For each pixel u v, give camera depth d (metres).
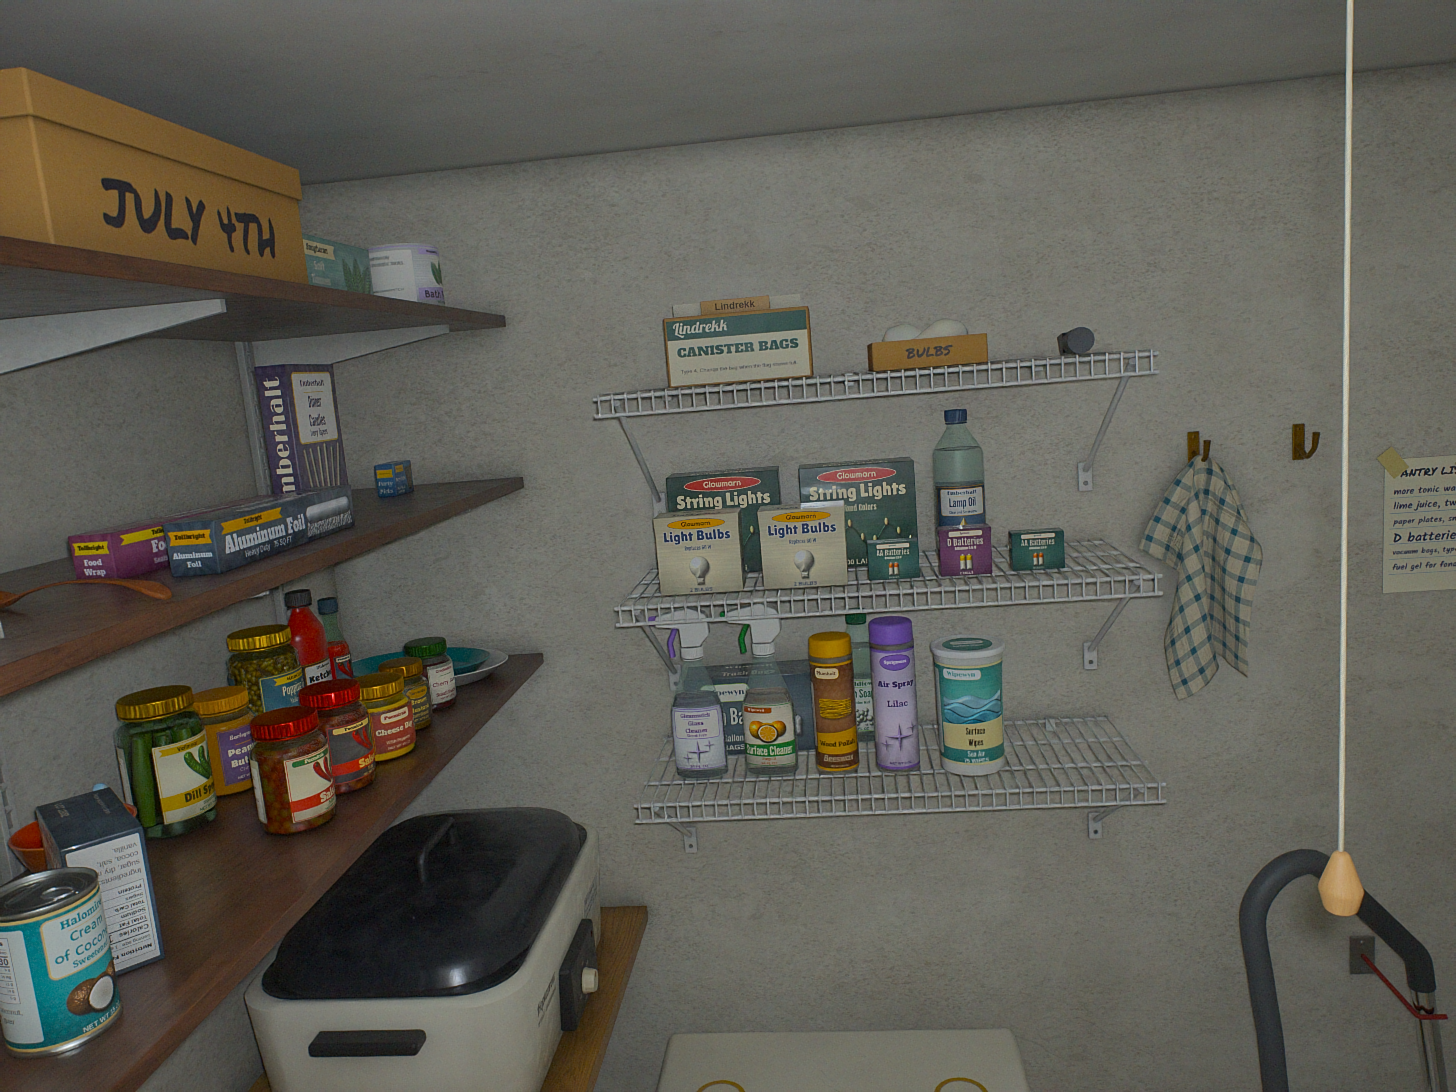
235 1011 1.492
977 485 1.632
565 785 1.895
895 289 1.700
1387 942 1.632
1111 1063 1.884
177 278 0.871
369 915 1.413
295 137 1.448
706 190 1.703
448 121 1.431
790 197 1.692
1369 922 1.625
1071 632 1.764
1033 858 1.835
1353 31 1.359
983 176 1.660
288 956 1.368
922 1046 1.775
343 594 1.876
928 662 1.796
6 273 0.725
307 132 1.427
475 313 1.614
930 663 1.796
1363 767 1.755
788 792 1.858
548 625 1.849
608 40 1.150
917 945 1.882
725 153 1.691
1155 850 1.812
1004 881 1.847
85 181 0.827
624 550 1.814
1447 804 1.752
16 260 0.698
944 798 1.832
